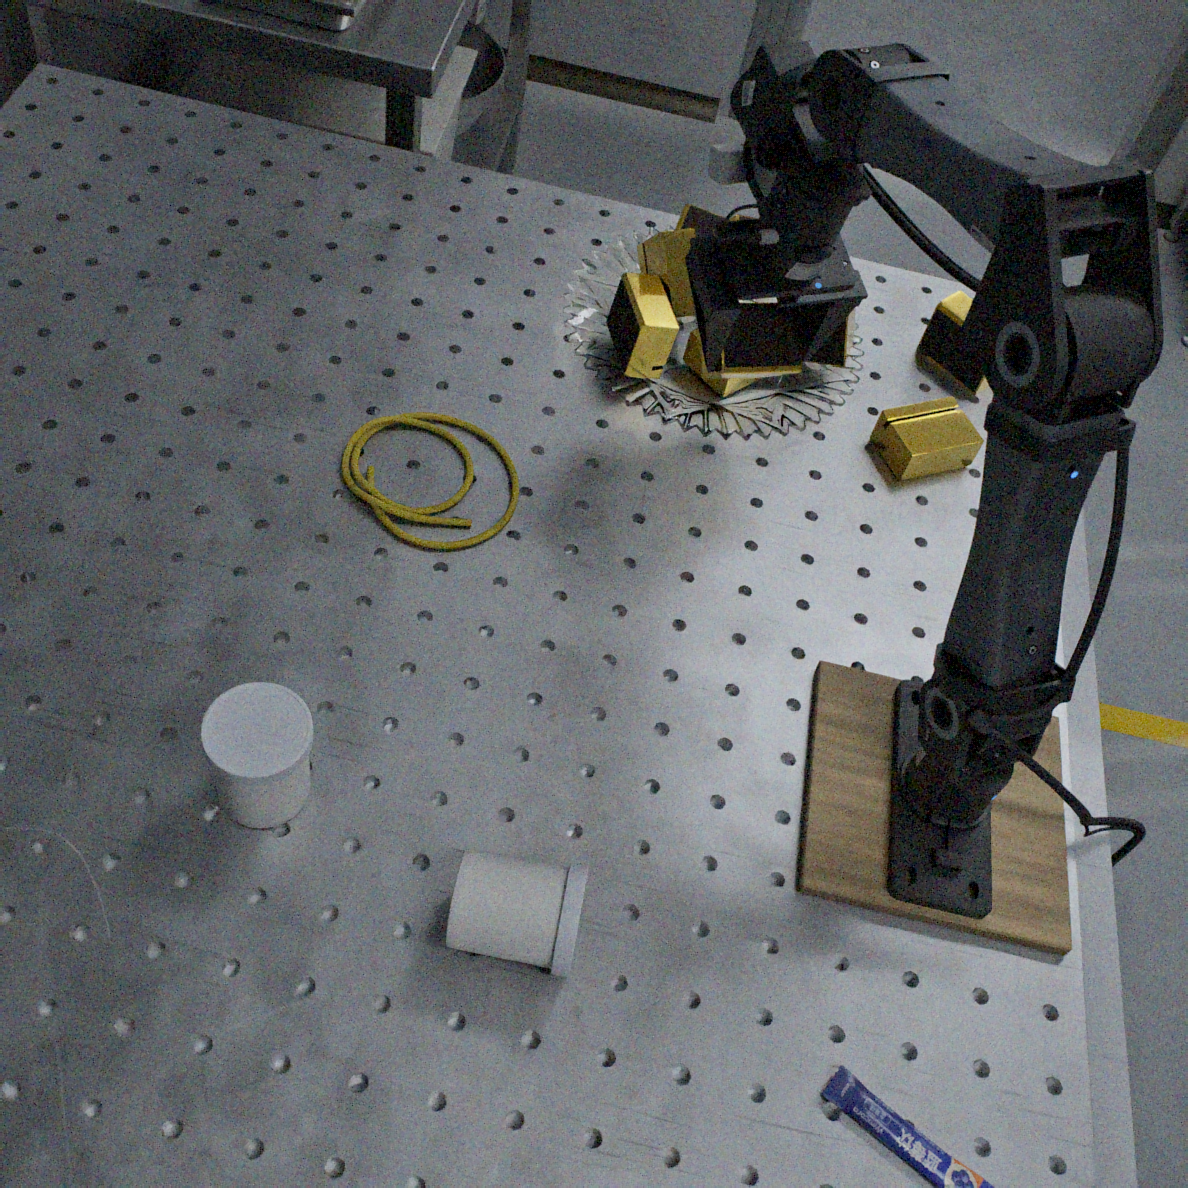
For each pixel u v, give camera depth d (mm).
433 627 1009
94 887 847
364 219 1291
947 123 773
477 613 1023
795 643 1051
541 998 846
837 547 1120
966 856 929
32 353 1120
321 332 1187
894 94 796
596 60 2856
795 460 1176
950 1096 846
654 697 999
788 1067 842
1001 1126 839
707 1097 823
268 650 975
